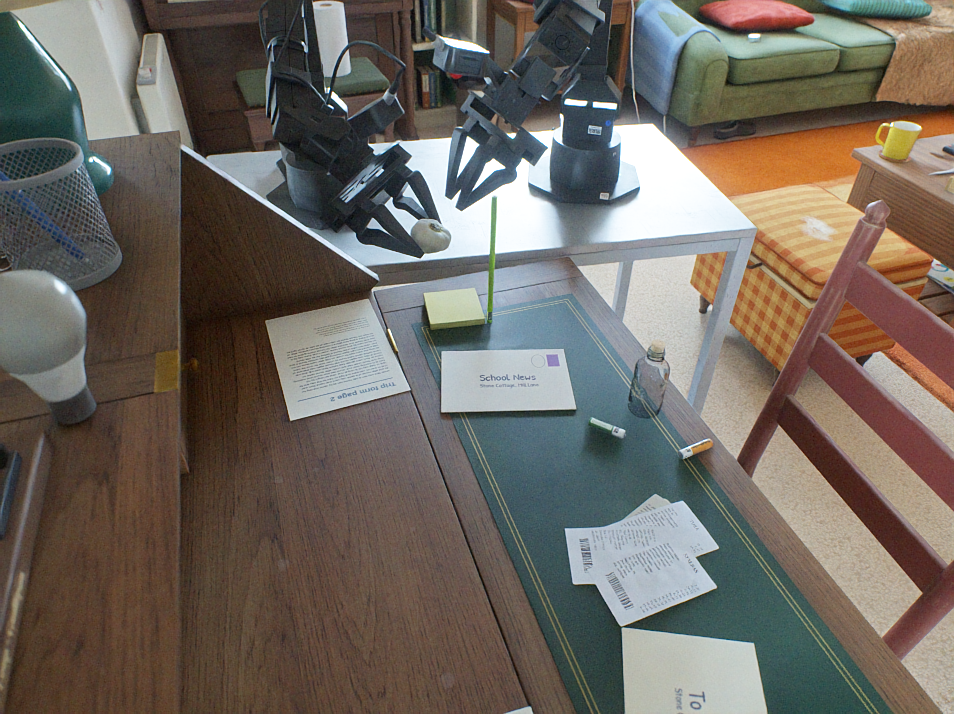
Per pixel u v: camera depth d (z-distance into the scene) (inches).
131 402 17.92
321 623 23.93
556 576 25.37
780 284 71.38
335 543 26.46
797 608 24.45
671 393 33.13
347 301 38.85
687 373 79.77
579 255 43.68
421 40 128.55
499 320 37.52
